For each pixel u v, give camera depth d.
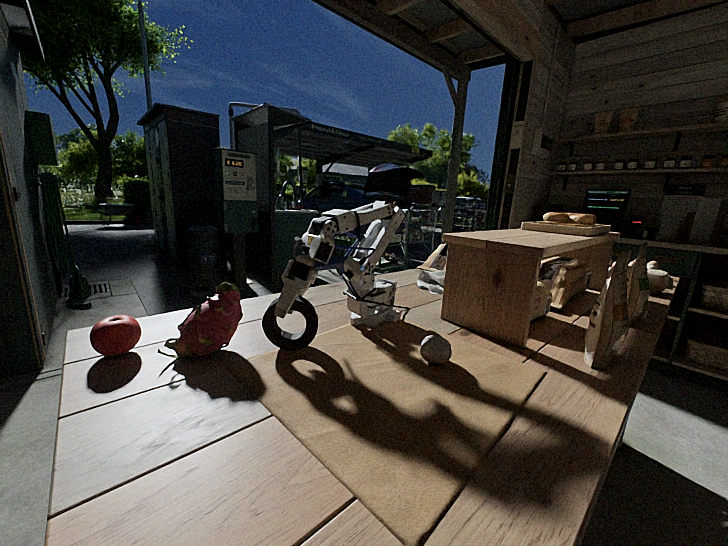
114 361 0.447
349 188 7.175
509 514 0.256
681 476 1.280
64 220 2.754
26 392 1.567
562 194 2.896
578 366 0.505
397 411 0.373
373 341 0.553
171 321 0.591
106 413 0.345
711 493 1.206
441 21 2.916
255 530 0.234
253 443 0.314
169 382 0.406
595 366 0.503
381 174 6.821
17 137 2.003
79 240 5.807
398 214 0.594
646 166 2.314
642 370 0.504
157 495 0.256
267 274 4.116
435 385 0.430
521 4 1.970
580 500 0.272
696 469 1.317
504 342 0.579
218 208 3.372
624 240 2.120
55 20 11.700
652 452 1.397
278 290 3.458
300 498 0.260
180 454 0.297
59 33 12.565
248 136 3.849
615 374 0.486
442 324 0.649
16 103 2.150
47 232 2.726
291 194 12.581
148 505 0.248
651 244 2.021
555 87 2.583
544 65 2.363
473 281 0.611
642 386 1.926
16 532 0.943
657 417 1.640
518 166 2.405
